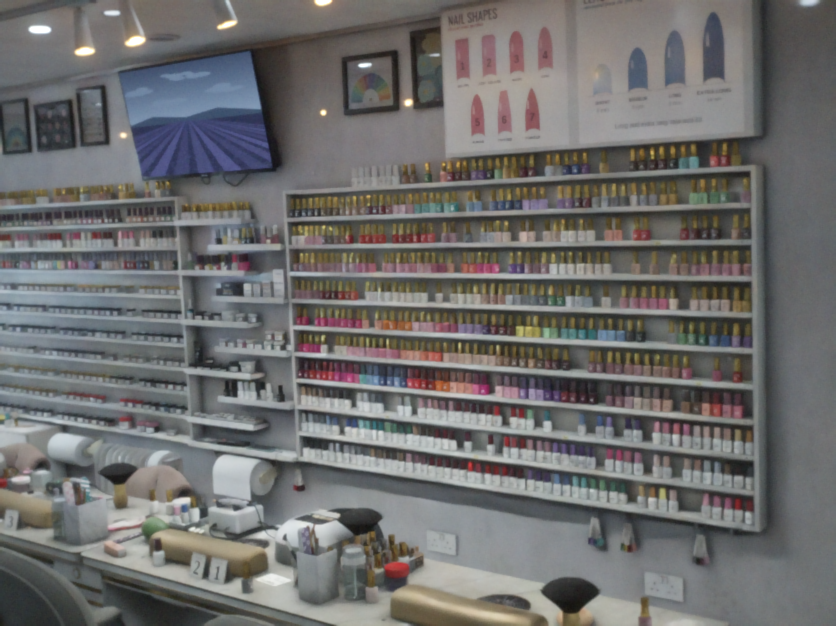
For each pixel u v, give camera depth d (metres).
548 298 3.904
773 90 3.394
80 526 3.284
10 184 6.007
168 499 3.583
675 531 3.766
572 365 3.940
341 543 3.027
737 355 3.556
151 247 5.209
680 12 3.457
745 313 3.451
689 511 3.703
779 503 3.528
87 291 5.577
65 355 5.751
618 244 3.697
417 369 4.309
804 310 3.410
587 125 3.702
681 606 3.783
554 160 3.898
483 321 4.159
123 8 3.342
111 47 4.629
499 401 4.069
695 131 3.470
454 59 4.005
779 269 3.444
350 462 4.582
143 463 5.215
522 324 3.999
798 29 3.328
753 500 3.577
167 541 3.115
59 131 5.664
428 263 4.228
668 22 3.485
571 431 3.963
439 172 4.214
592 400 3.836
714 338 3.531
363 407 4.502
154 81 4.910
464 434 4.274
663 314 3.624
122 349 5.548
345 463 4.596
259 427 4.903
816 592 3.485
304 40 4.548
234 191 4.924
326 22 4.228
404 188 4.263
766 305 3.483
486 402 4.192
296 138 4.655
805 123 3.346
